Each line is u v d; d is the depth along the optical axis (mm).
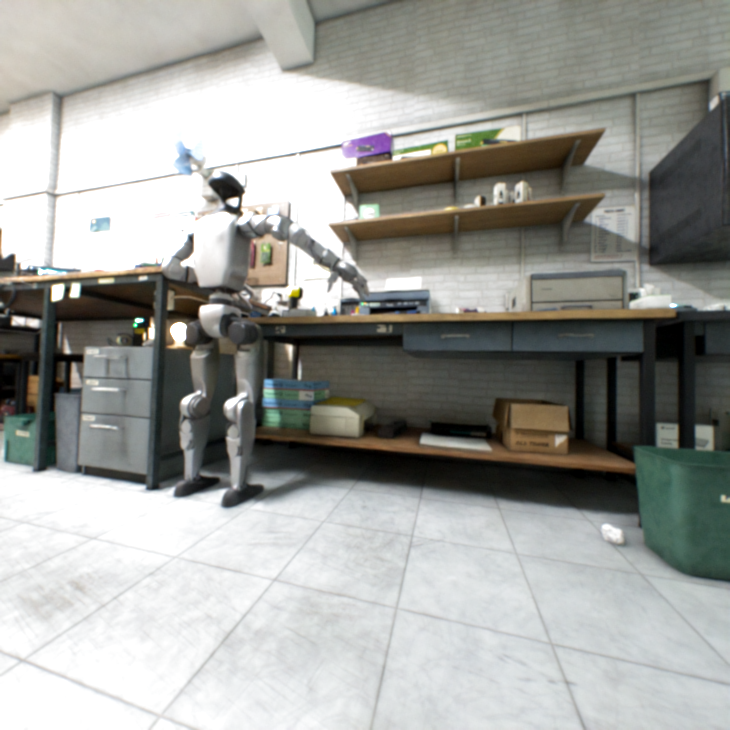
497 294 1749
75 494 1177
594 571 796
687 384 1042
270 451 1871
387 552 855
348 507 1131
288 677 500
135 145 2515
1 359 1848
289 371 2061
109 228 2552
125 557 800
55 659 519
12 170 2817
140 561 785
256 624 601
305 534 936
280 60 2098
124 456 1298
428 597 687
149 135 2479
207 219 1178
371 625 607
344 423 1418
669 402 1522
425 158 1636
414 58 1929
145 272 1269
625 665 537
